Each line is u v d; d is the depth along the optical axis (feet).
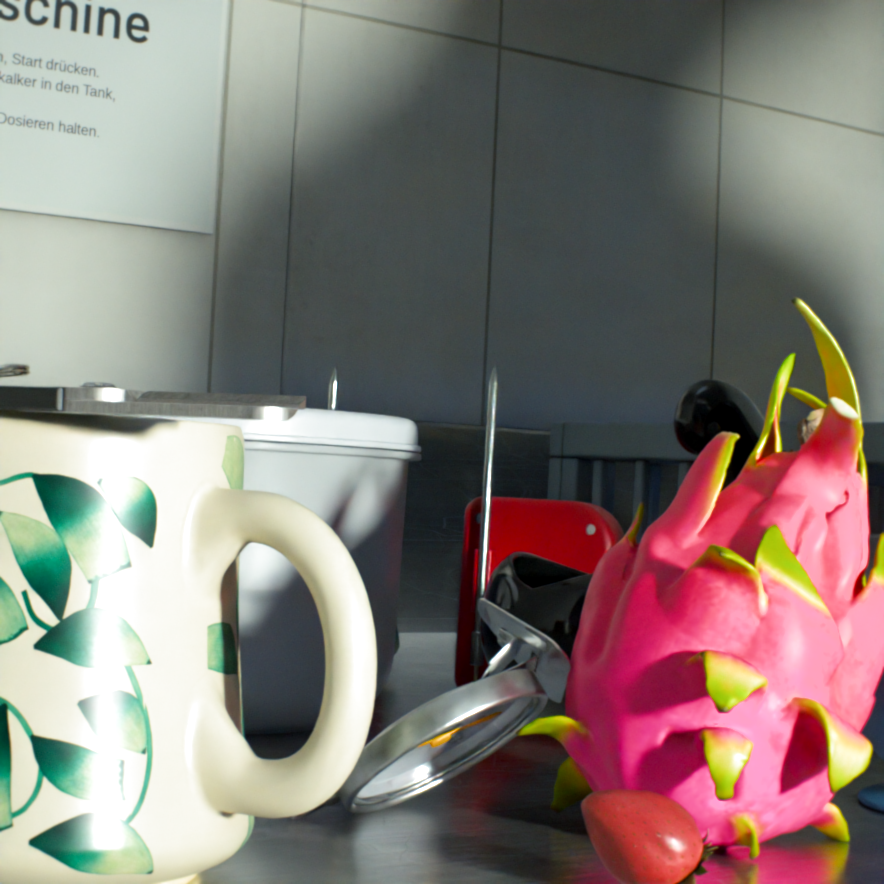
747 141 4.403
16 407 1.191
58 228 3.423
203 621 1.290
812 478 1.589
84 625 1.227
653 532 1.587
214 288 3.608
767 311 4.442
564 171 4.089
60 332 3.428
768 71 4.442
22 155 3.355
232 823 1.302
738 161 4.386
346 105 3.772
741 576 1.482
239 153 3.635
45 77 3.377
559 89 4.080
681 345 4.287
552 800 1.779
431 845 1.524
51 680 1.218
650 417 4.235
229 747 1.266
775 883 1.419
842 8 4.591
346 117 3.772
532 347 4.044
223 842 1.288
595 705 1.534
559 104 4.080
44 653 1.219
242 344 3.644
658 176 4.244
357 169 3.789
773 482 1.628
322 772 1.227
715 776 1.436
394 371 3.844
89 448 1.230
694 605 1.494
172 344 3.559
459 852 1.499
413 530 3.775
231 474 1.323
